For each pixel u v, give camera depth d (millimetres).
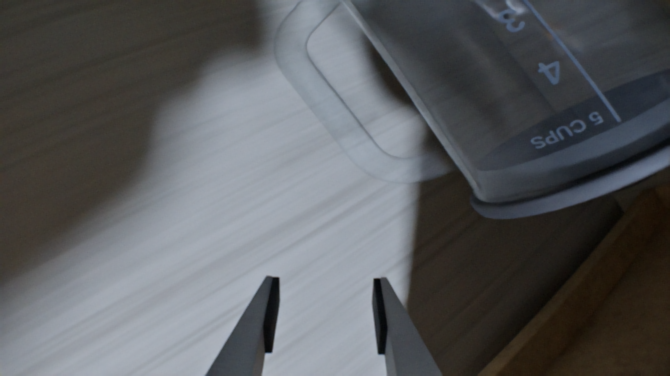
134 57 306
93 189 275
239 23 348
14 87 267
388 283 183
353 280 333
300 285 315
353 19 397
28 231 253
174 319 275
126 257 273
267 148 331
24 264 247
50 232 258
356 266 336
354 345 320
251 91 337
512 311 388
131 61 304
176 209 293
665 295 331
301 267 319
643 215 432
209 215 302
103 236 270
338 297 324
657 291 342
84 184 273
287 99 348
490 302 380
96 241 268
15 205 253
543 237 426
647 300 338
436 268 365
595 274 377
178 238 289
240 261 302
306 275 319
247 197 316
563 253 433
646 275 371
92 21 299
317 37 375
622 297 361
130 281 270
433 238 371
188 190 300
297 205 329
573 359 321
